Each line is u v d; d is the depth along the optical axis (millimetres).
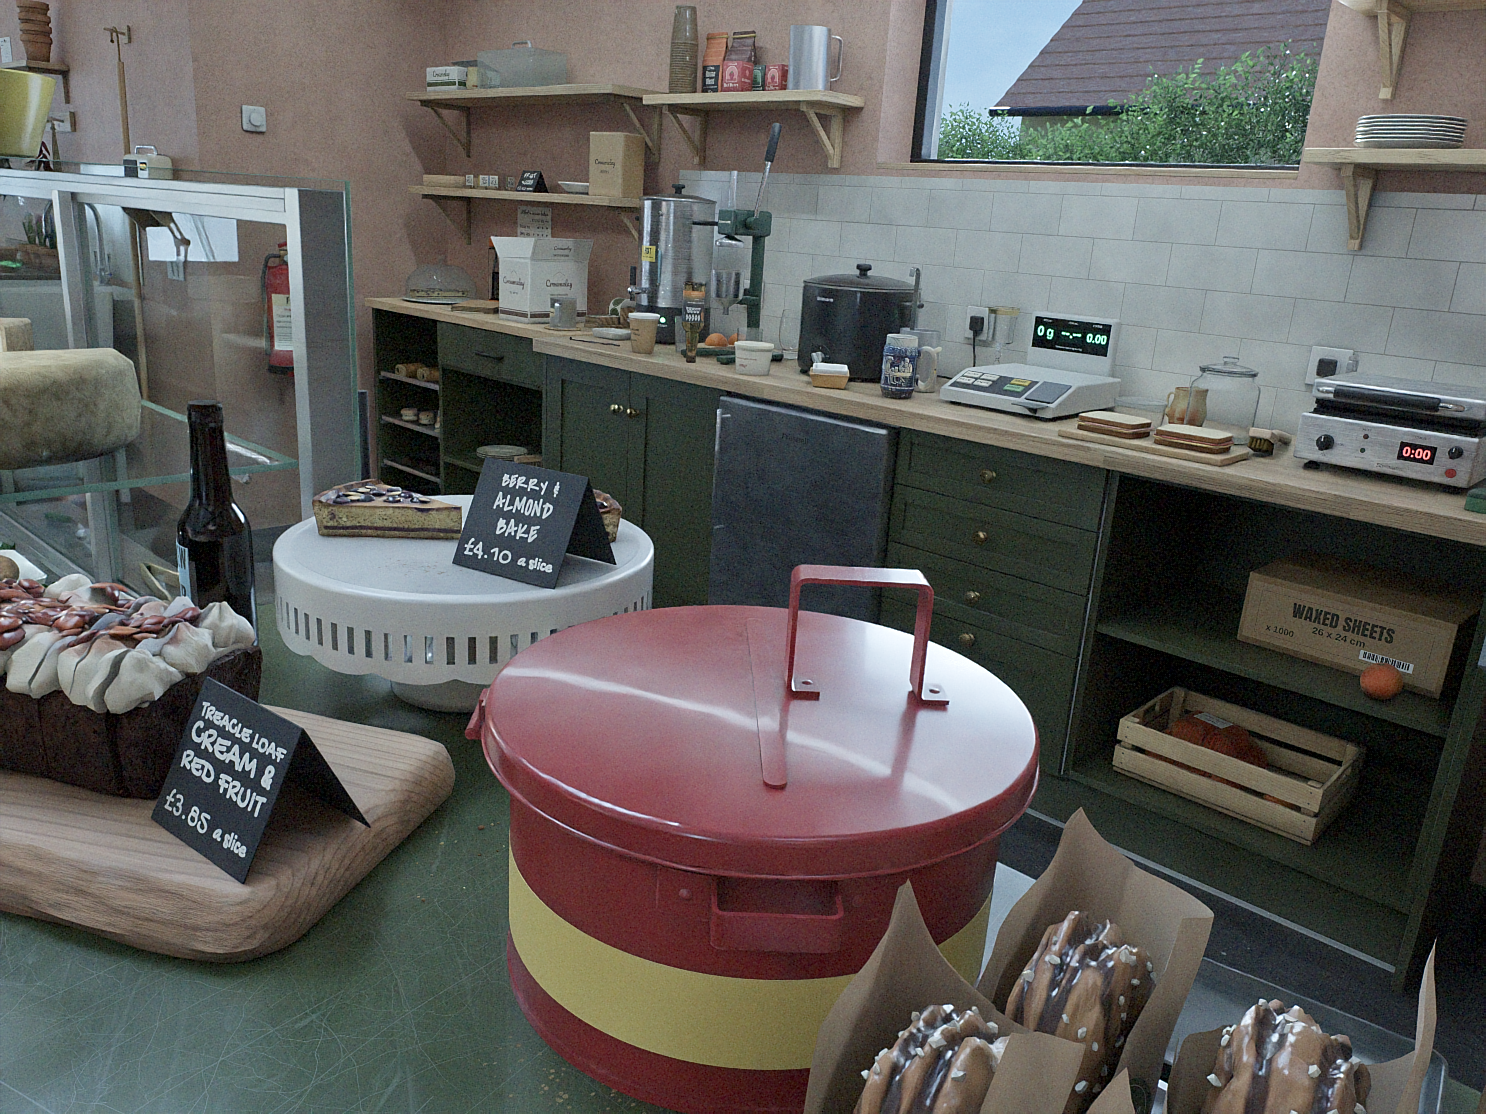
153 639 665
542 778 492
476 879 676
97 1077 510
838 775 503
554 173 4179
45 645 660
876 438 2631
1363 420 2088
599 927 505
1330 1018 588
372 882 667
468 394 4269
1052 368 2839
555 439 3537
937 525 2613
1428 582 2318
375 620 783
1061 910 450
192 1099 501
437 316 4074
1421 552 2410
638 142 3692
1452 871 2199
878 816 475
